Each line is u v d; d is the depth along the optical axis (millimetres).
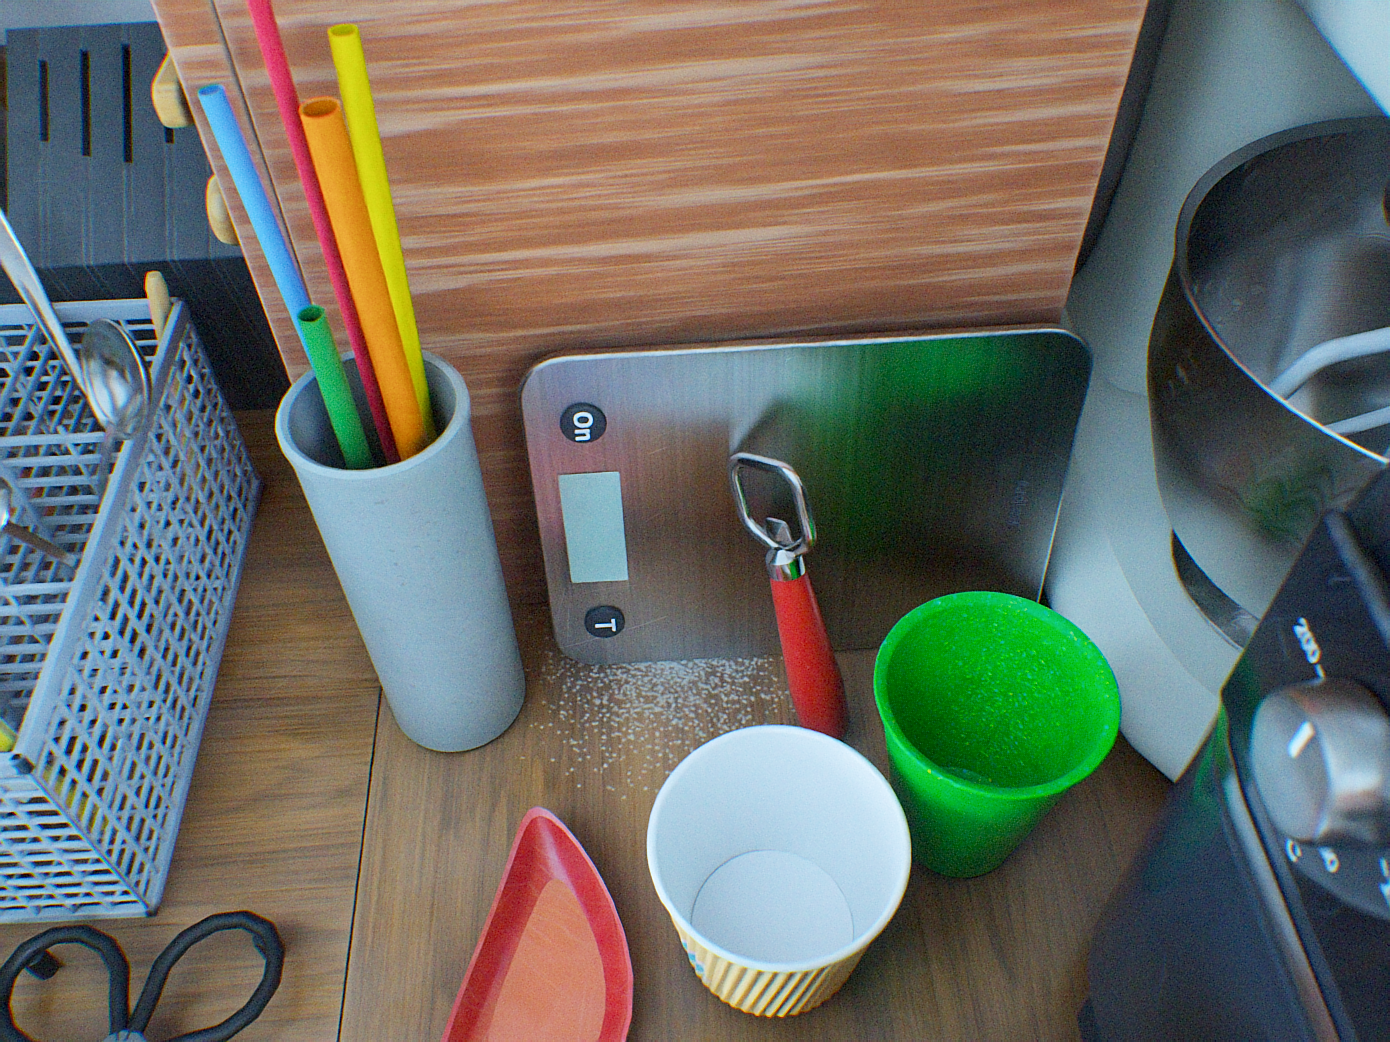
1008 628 456
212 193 454
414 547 424
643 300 448
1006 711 482
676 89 384
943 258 441
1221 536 446
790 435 476
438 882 493
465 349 460
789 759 452
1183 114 532
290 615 583
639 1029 454
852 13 369
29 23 721
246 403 668
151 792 523
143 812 482
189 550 540
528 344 460
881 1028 452
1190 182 540
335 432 401
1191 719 494
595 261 433
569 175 406
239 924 465
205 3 355
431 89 379
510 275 435
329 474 392
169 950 457
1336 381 555
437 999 463
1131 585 533
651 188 411
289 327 447
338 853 503
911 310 459
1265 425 396
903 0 367
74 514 571
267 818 514
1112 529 554
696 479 488
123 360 486
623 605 533
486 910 485
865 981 464
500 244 425
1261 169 483
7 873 454
